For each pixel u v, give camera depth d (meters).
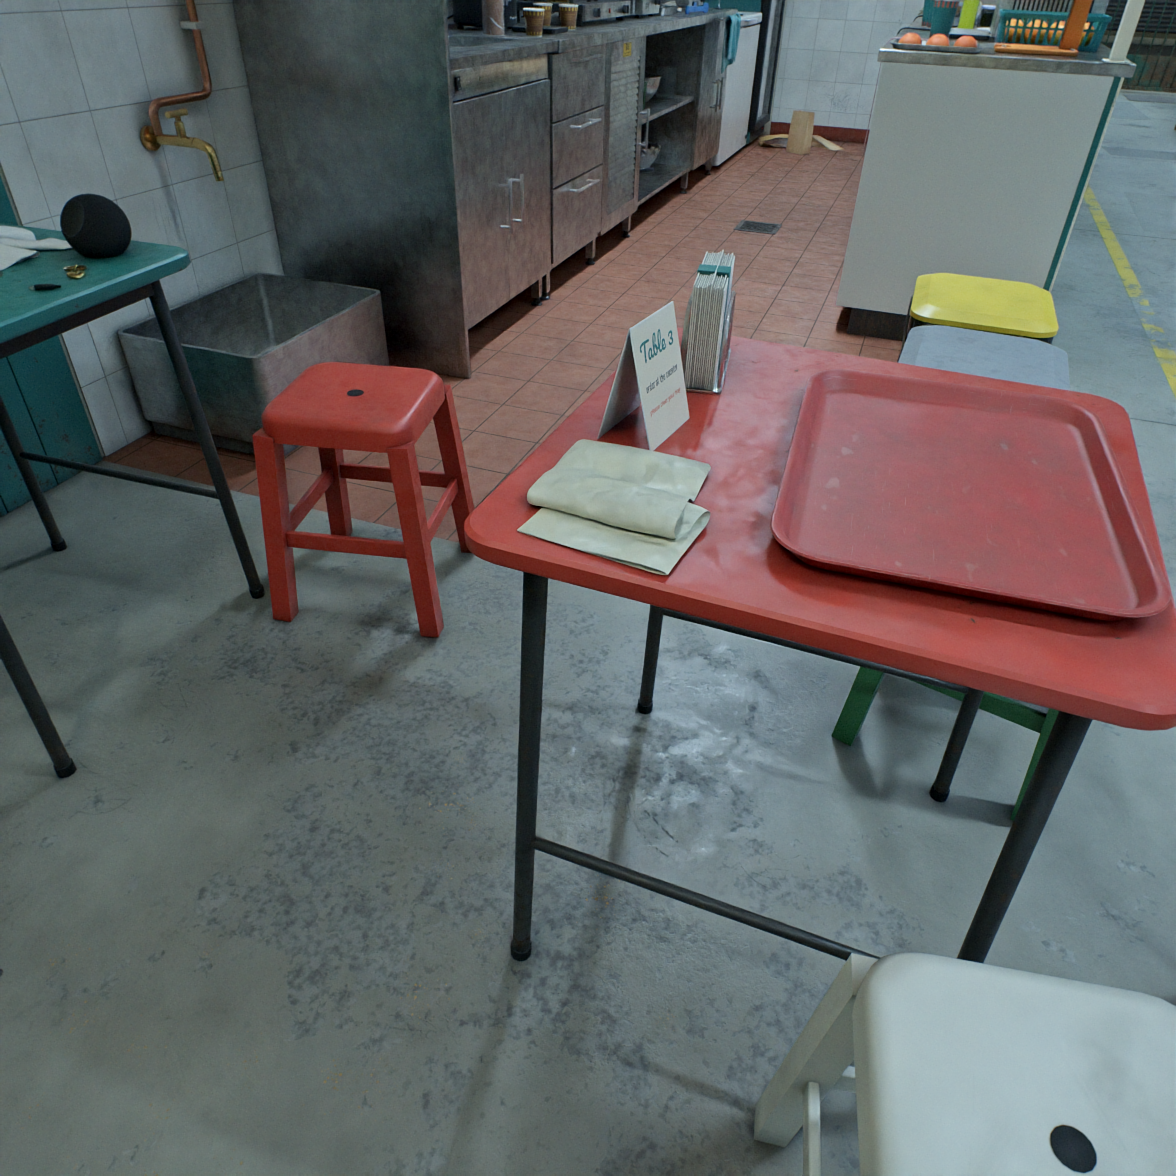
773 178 5.554
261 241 2.697
